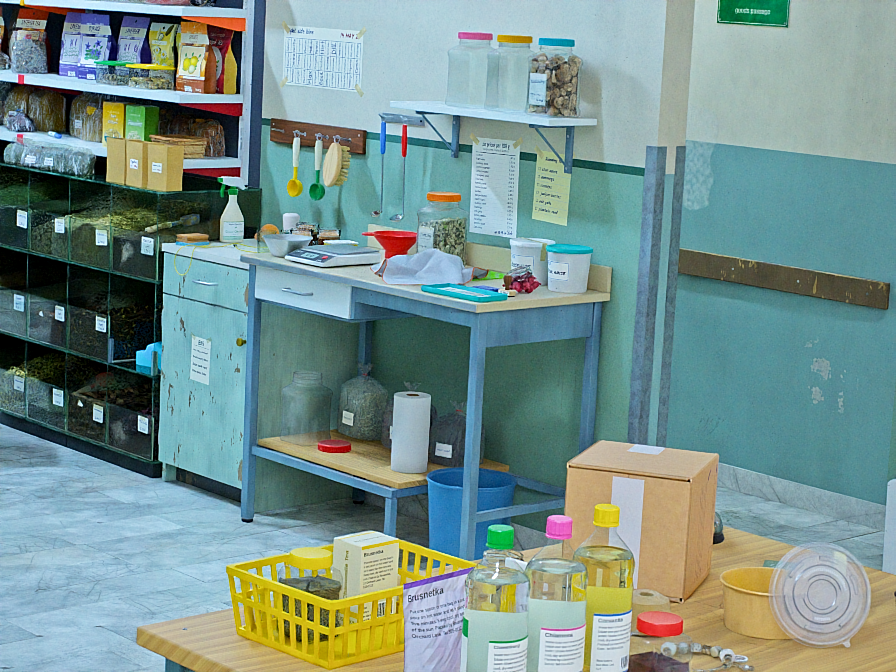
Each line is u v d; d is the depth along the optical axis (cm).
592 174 621.4
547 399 642.4
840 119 707.3
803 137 719.3
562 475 640.0
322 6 707.7
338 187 708.6
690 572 328.4
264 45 732.6
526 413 649.6
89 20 785.5
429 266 626.6
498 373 657.6
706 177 752.6
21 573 605.4
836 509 720.3
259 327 665.6
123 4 741.6
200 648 292.6
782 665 298.2
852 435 713.4
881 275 699.7
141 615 572.2
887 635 314.9
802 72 717.6
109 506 686.3
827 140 711.9
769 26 726.5
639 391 613.6
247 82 738.4
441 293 596.0
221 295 687.7
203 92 730.4
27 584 595.0
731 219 745.6
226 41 735.4
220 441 694.1
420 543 660.8
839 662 300.8
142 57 770.7
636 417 615.2
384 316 635.8
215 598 591.3
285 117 726.9
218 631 300.6
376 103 690.9
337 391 703.1
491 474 632.2
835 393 717.4
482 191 656.6
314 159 716.9
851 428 713.5
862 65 699.0
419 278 621.0
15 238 782.1
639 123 606.2
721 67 743.7
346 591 303.8
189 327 702.3
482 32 651.4
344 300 629.5
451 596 267.8
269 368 682.1
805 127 718.4
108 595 588.7
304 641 288.8
